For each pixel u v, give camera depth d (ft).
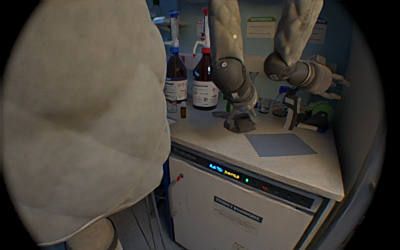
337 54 2.621
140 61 0.514
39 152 0.373
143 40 0.500
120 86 0.467
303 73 1.289
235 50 1.154
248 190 1.914
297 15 0.998
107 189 0.532
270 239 1.956
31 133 0.346
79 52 0.333
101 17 0.344
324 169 1.488
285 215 1.722
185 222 2.909
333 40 2.579
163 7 4.217
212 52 1.235
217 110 2.912
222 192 2.132
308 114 2.616
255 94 1.518
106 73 0.407
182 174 2.456
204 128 2.275
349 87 2.135
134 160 0.598
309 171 1.473
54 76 0.317
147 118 0.563
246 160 1.642
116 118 0.494
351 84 2.057
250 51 3.466
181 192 2.639
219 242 2.569
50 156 0.396
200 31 3.914
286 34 1.102
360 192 1.142
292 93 1.700
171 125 2.355
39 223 0.434
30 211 0.404
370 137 1.178
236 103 1.534
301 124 2.338
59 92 0.340
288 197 1.613
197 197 2.456
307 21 0.989
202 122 2.453
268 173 1.518
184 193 2.603
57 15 0.268
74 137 0.438
